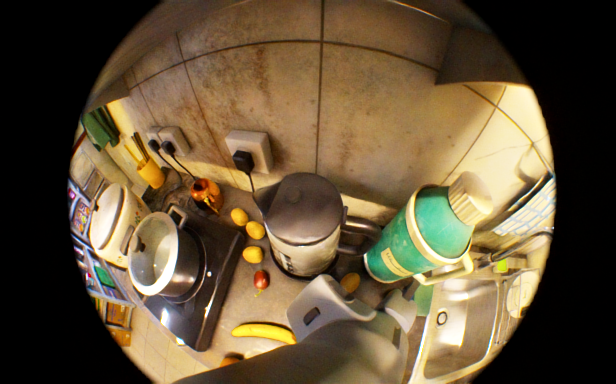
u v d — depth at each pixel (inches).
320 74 7.19
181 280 9.90
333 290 5.26
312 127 10.18
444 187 7.26
